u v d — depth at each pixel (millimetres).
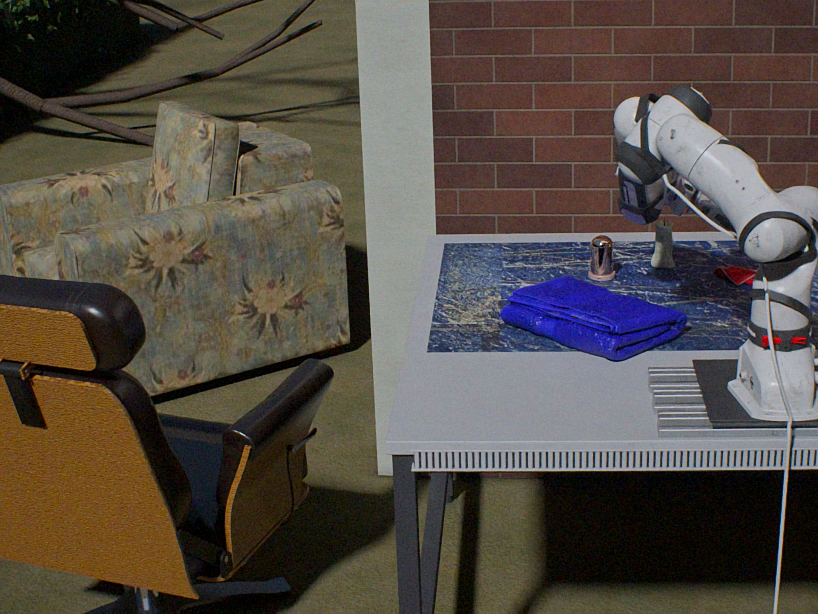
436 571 3284
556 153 3835
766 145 3758
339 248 5017
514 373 2911
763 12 3636
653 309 3033
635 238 3747
